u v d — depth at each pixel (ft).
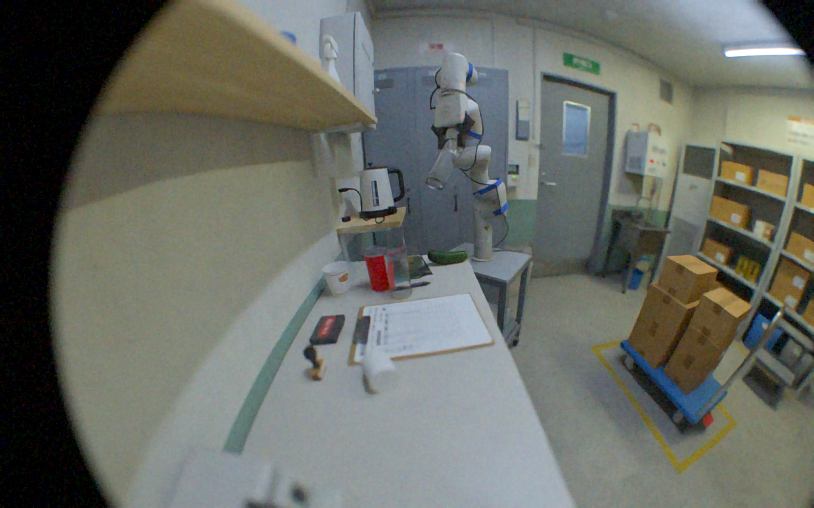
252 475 0.463
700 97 4.842
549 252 8.050
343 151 3.081
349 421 1.138
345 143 3.140
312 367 1.383
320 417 1.135
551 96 5.468
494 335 1.785
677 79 4.743
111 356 0.260
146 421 0.346
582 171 6.752
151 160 0.400
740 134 3.913
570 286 7.851
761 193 3.384
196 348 0.726
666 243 7.856
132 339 0.371
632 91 5.180
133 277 0.395
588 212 7.501
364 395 1.302
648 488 2.322
